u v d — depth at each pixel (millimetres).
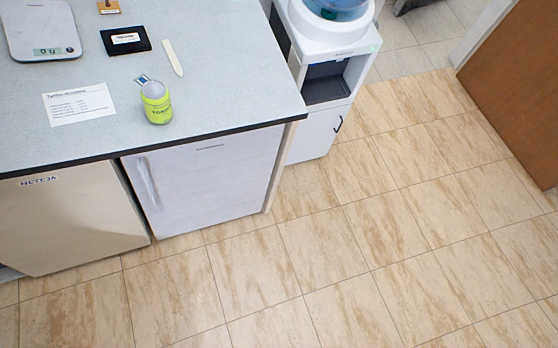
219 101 1100
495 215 2144
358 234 1964
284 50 1458
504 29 2203
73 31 1098
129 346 1588
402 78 2508
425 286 1897
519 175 2293
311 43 1324
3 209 1087
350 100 1664
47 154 949
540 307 1946
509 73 2236
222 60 1169
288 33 1383
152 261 1746
